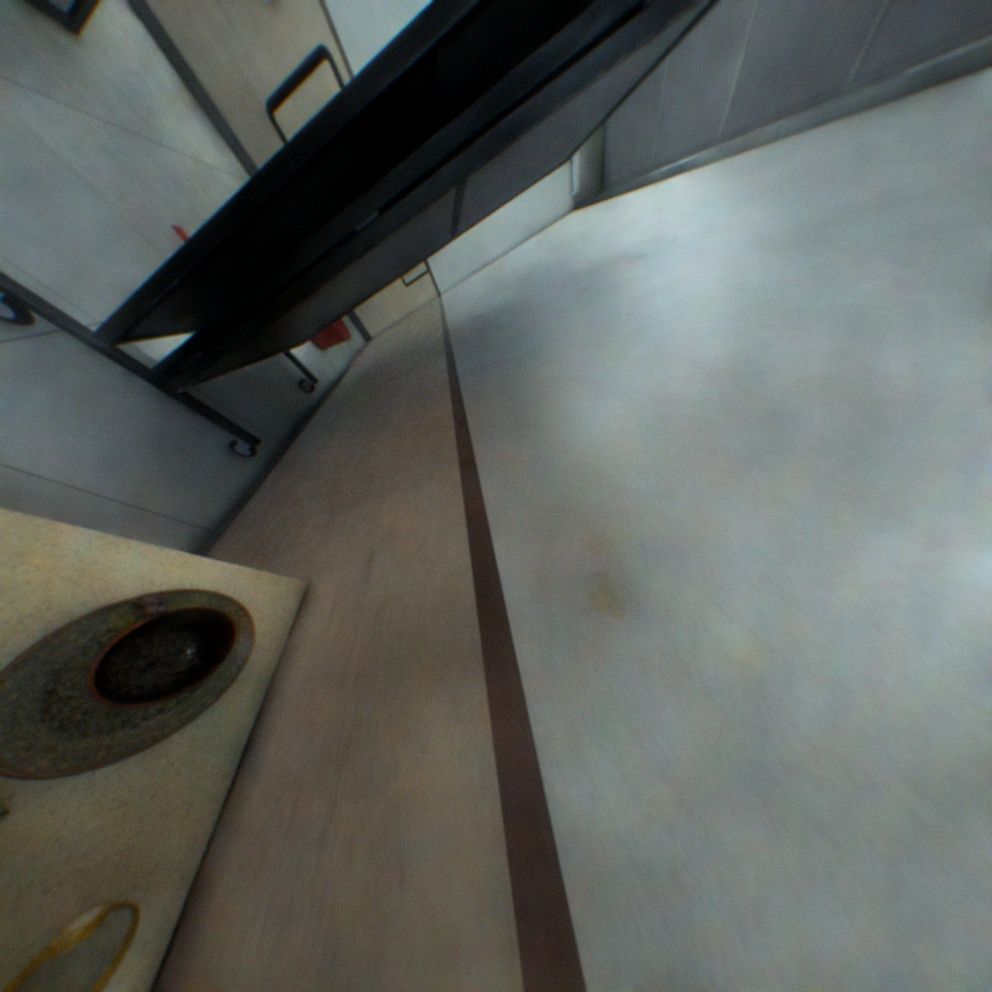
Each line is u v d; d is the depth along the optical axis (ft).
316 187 1.748
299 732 0.852
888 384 0.748
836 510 0.619
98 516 1.978
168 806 0.701
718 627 0.578
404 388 3.000
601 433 1.129
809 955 0.341
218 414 2.770
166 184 3.589
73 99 2.859
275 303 1.936
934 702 0.414
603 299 2.092
